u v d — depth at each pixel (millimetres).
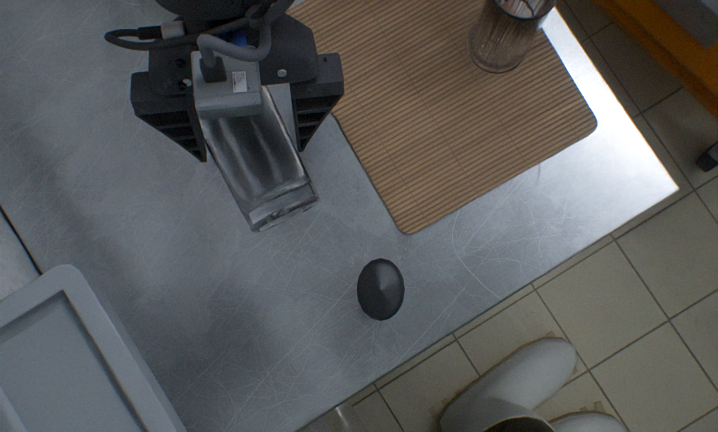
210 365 612
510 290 610
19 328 411
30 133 630
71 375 409
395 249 615
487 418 1168
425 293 612
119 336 397
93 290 401
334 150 622
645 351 1505
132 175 625
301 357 611
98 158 627
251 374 611
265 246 618
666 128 1535
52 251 623
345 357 610
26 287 399
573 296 1517
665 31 1328
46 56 634
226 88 431
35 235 624
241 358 612
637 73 1545
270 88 627
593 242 611
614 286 1516
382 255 615
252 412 609
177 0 428
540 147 614
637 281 1515
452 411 1434
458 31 622
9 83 633
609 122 617
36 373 410
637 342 1507
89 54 633
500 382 1400
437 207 613
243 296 616
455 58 621
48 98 632
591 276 1519
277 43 483
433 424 1507
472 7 623
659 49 1343
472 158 615
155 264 619
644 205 612
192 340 614
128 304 618
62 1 637
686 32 1327
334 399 608
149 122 530
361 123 619
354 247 616
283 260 617
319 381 609
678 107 1538
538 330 1514
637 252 1519
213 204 622
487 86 619
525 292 1520
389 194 615
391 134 618
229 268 617
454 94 619
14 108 632
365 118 620
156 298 617
